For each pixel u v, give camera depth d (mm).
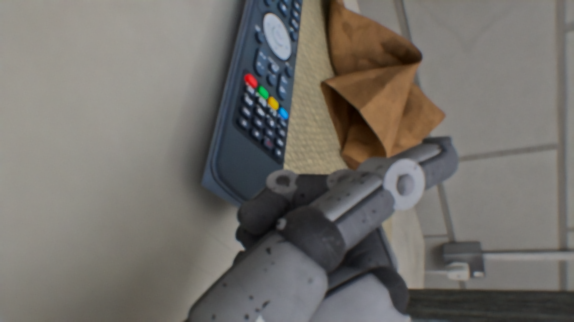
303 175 126
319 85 345
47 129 122
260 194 121
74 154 129
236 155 175
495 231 845
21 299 108
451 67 656
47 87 124
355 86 324
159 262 155
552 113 650
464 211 838
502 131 697
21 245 110
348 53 368
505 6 575
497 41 608
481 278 949
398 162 96
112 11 152
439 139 106
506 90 650
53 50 127
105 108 142
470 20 602
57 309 117
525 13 573
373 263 97
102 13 147
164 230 160
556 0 552
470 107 689
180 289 164
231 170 170
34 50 122
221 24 221
